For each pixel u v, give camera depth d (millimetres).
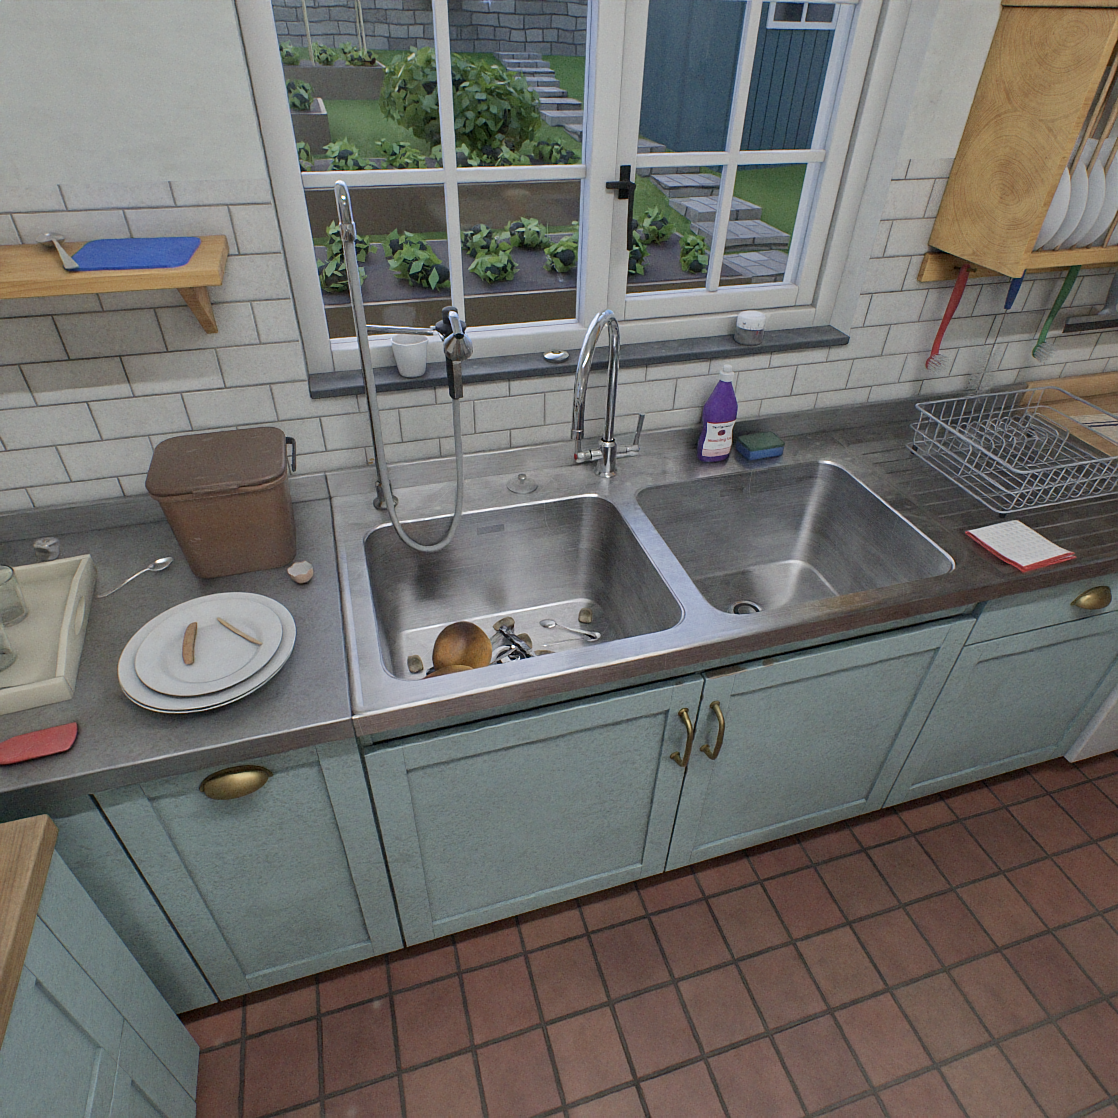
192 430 1357
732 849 1723
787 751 1542
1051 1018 1572
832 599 1288
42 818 911
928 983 1623
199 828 1143
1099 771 2092
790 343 1622
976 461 1598
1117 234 1484
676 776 1455
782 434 1767
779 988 1607
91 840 1078
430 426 1495
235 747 1017
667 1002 1579
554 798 1387
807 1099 1445
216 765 1027
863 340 1691
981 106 1407
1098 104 1293
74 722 1023
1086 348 1922
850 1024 1554
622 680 1255
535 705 1226
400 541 1471
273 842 1217
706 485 1625
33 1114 826
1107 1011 1586
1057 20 1242
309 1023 1531
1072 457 1691
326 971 1613
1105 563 1409
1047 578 1379
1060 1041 1537
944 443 1780
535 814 1400
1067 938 1710
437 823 1323
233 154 1125
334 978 1602
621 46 1254
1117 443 1638
